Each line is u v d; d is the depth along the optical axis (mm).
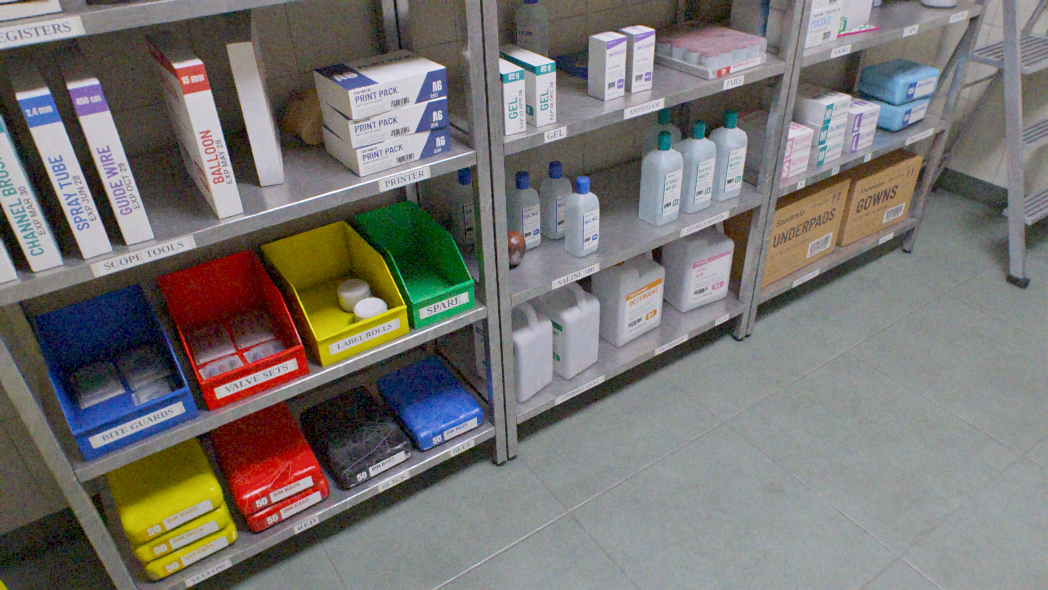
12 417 1618
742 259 2385
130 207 1173
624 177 2226
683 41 1845
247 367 1417
